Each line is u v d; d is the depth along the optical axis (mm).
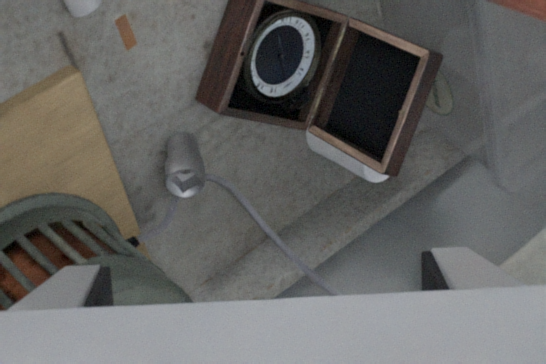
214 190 860
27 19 691
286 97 824
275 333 99
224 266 902
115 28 737
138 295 656
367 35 829
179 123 808
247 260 905
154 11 753
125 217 787
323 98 841
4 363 95
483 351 93
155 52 768
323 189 944
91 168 750
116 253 698
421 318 101
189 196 785
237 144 856
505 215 939
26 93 703
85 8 689
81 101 722
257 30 781
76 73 711
